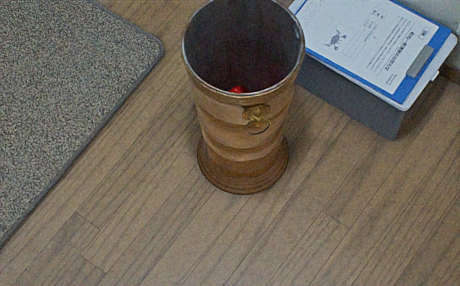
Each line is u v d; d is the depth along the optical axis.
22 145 2.287
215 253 2.172
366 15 2.209
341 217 2.205
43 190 2.235
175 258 2.168
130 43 2.403
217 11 1.903
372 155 2.272
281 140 2.141
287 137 2.295
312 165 2.262
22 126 2.308
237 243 2.182
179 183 2.247
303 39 1.830
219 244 2.181
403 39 2.180
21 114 2.322
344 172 2.254
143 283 2.144
